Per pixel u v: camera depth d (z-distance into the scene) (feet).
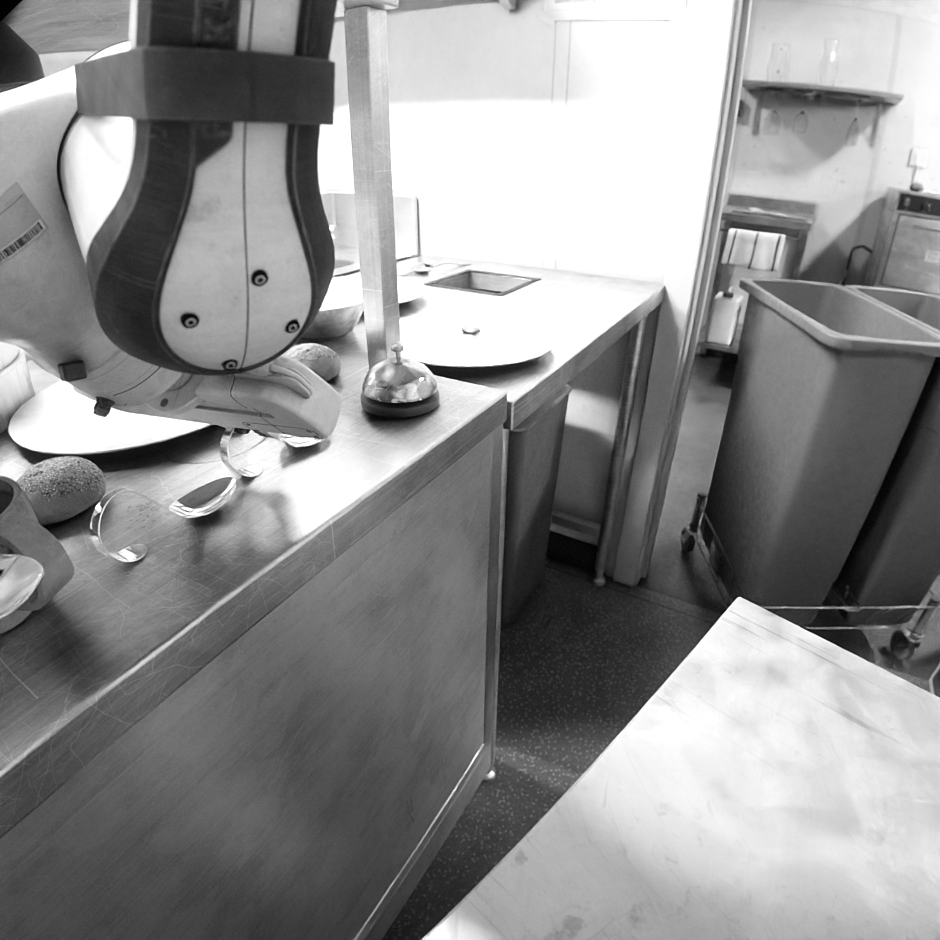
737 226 10.272
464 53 4.063
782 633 1.191
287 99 0.558
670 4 3.300
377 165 1.838
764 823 0.838
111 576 1.224
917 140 8.237
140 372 1.038
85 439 1.748
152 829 1.160
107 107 0.585
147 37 0.468
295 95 0.561
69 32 1.466
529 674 4.657
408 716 2.214
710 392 9.940
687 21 3.314
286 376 1.160
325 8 0.533
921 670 4.634
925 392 3.666
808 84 7.939
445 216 4.781
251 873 1.534
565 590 5.529
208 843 1.339
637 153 3.855
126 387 1.050
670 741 0.972
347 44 1.667
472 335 2.923
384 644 1.887
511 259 4.680
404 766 2.313
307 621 1.484
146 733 1.087
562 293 3.823
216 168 0.585
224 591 1.198
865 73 8.150
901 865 0.760
